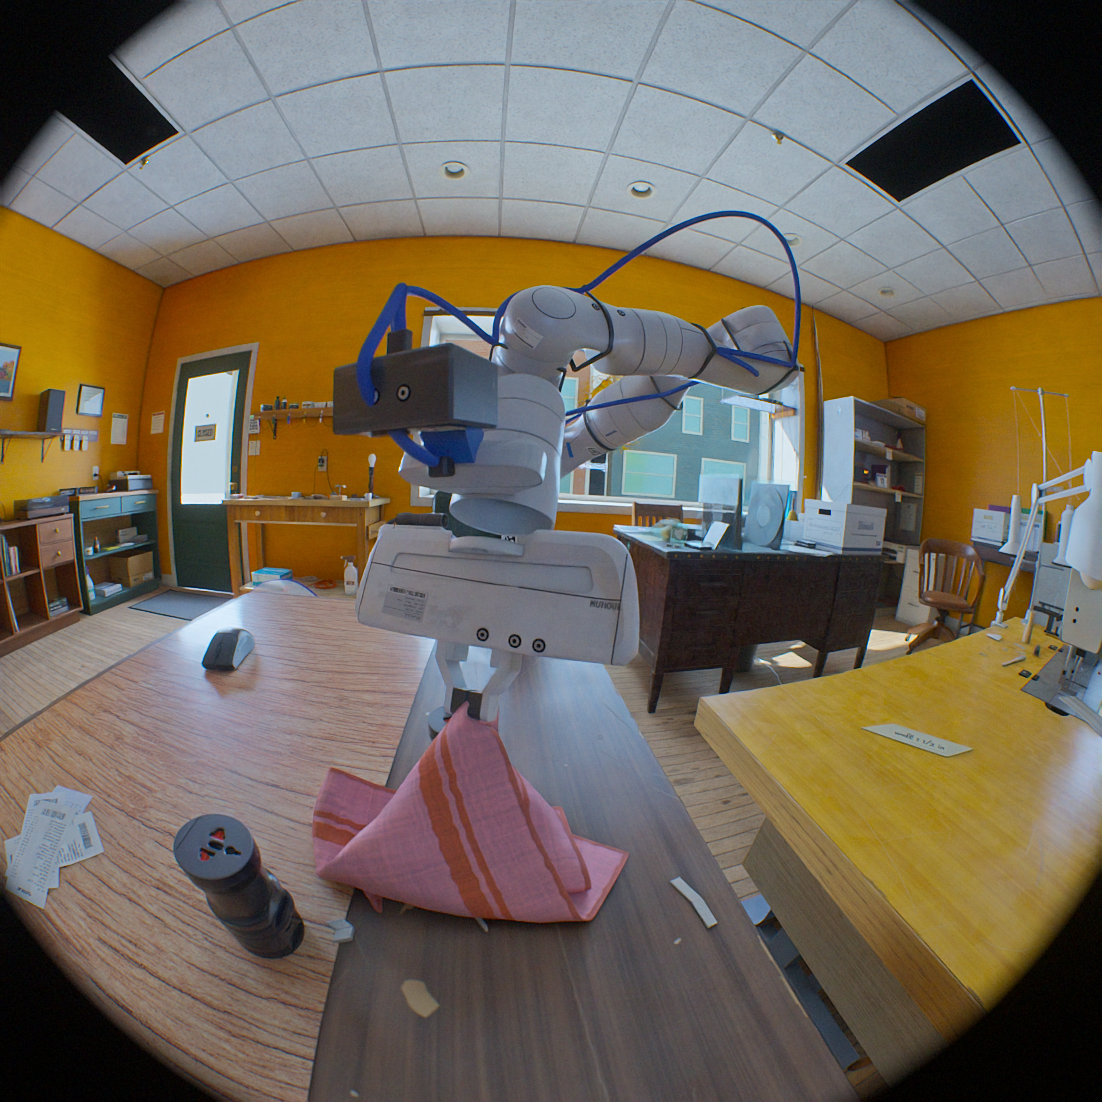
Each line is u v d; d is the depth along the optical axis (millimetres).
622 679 2068
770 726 363
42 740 134
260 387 2611
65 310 1096
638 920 175
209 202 1426
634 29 666
